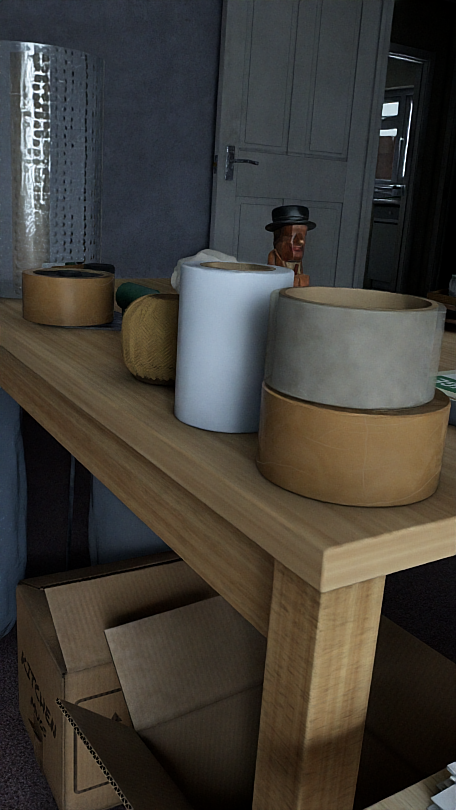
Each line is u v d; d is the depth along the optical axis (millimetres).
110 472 575
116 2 2991
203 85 3286
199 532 455
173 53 3174
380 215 7411
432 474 369
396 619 1580
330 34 3420
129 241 3305
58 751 998
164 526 498
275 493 367
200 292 437
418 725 844
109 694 989
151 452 455
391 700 881
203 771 944
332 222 3726
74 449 644
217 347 440
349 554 320
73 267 840
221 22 3249
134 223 3294
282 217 645
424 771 812
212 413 452
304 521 338
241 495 367
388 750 853
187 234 3446
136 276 3369
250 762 993
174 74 3202
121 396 520
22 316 802
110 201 3208
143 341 530
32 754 1139
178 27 3154
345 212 3752
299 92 3408
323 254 3750
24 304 757
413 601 1657
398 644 915
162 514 499
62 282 728
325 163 3600
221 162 3282
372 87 3707
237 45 3171
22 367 762
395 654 910
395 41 5577
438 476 379
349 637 351
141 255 3353
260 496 363
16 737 1172
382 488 354
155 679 900
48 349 651
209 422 454
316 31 3379
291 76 3370
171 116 3248
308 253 3694
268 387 381
